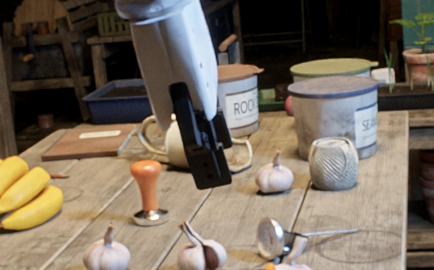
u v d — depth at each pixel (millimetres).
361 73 1668
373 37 8193
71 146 1760
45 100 6938
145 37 689
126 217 1331
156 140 1794
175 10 689
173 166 1587
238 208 1319
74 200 1442
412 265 2582
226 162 767
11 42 4785
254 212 1294
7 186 1328
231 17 11480
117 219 1325
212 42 5841
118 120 2758
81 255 1190
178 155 1532
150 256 1162
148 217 1279
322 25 9749
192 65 699
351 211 1256
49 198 1350
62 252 1208
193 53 697
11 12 7113
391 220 1203
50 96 7090
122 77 5471
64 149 1741
